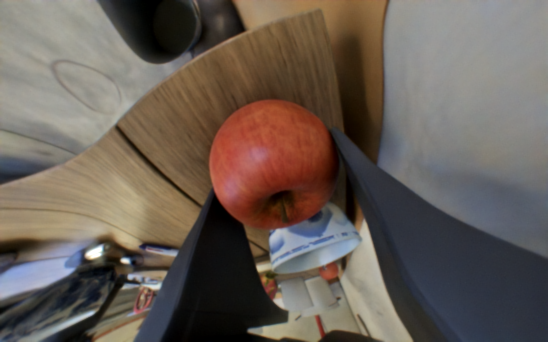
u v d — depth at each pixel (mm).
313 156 52
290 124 54
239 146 54
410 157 93
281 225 72
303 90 87
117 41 545
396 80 77
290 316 2170
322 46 72
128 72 633
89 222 131
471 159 55
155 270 250
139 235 163
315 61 77
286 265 148
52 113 680
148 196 119
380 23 65
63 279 188
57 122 708
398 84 77
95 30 521
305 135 54
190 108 82
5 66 576
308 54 74
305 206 68
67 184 94
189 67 68
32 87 614
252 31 63
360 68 104
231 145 56
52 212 111
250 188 52
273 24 62
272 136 51
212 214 75
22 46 544
